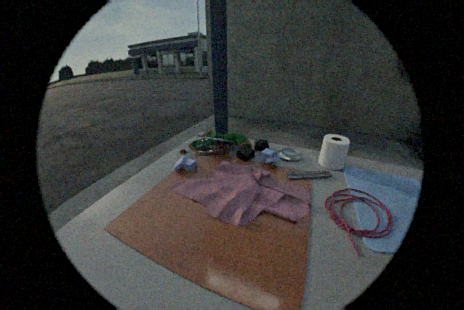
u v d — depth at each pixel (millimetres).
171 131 3017
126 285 265
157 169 604
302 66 2837
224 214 416
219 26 1454
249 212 423
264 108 3447
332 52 2554
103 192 1573
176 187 510
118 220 395
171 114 4017
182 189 502
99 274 274
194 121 3517
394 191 467
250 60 3133
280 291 263
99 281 261
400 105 2431
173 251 332
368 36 2212
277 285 272
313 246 339
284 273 291
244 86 3405
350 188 485
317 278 279
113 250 326
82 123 3633
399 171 567
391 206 414
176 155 695
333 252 323
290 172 567
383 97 2512
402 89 2310
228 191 471
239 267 304
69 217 1259
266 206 427
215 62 1626
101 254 314
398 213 387
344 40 2400
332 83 2765
